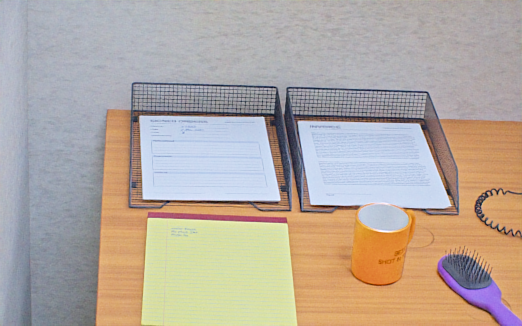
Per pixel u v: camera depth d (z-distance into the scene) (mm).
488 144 2455
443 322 1977
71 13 2378
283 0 2396
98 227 2594
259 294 1999
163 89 2463
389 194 2261
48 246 2606
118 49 2418
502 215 2246
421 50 2462
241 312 1958
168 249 2084
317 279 2050
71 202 2563
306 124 2452
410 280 2065
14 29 2121
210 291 1997
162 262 2053
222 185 2249
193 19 2401
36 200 2555
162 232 2124
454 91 2507
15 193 2232
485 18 2440
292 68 2461
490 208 2263
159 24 2401
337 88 2470
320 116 2492
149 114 2463
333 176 2299
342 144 2397
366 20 2426
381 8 2416
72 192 2553
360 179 2297
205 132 2400
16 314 2302
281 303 1983
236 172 2288
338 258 2103
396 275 2048
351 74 2475
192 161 2309
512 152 2436
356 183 2285
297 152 2284
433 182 2305
